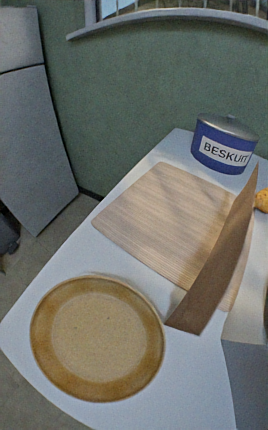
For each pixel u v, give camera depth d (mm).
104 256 191
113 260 187
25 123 597
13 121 531
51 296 134
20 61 376
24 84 472
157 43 314
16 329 111
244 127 282
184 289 156
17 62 368
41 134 719
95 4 264
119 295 149
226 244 108
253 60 213
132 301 142
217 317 128
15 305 133
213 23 185
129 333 122
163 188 275
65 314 133
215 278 83
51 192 973
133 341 116
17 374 327
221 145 270
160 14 207
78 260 186
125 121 624
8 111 480
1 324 109
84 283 151
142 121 585
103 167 936
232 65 263
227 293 144
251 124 360
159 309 143
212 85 347
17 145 613
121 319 133
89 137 808
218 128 251
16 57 346
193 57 306
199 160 339
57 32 360
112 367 94
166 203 249
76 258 188
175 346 111
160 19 234
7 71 363
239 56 229
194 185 280
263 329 101
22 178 722
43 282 161
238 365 65
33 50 387
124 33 318
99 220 228
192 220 224
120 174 900
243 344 72
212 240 198
